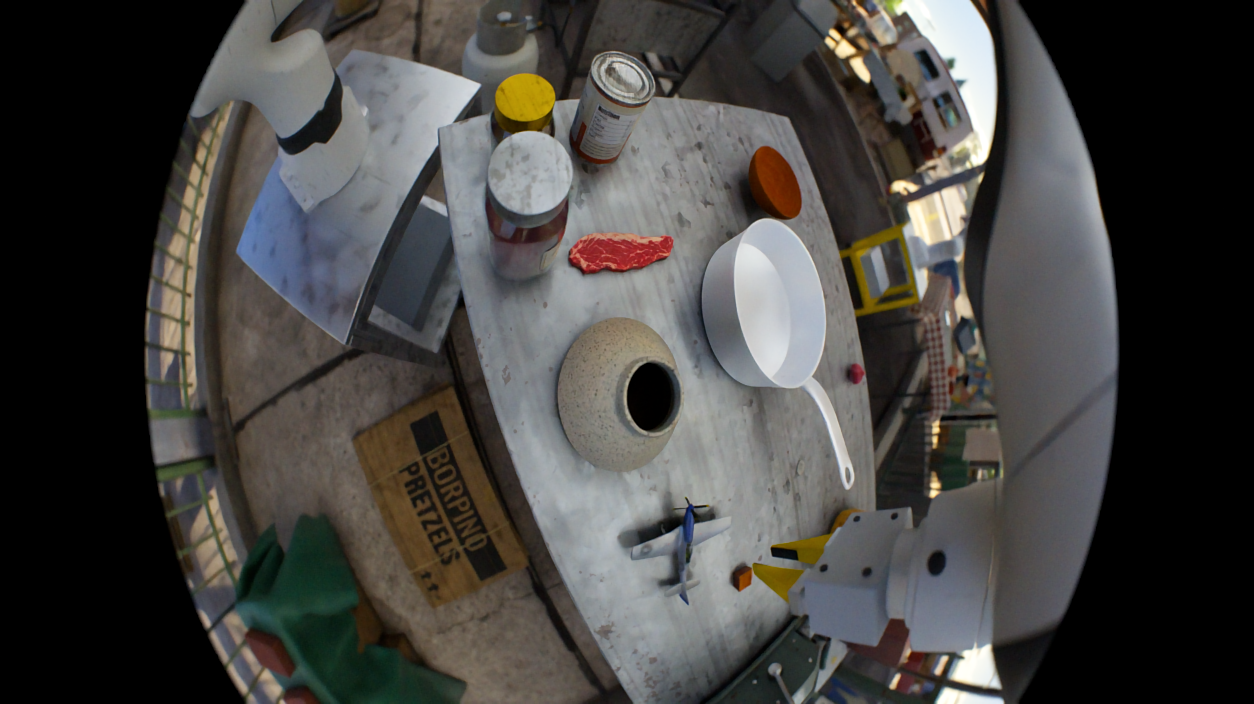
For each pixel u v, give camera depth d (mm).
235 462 409
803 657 364
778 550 231
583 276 352
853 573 126
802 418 485
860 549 141
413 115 343
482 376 991
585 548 326
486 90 821
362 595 665
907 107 2134
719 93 1590
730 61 1701
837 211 2017
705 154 446
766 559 435
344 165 273
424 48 904
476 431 971
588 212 361
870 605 104
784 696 301
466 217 303
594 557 329
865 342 2015
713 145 456
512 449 307
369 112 306
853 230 2114
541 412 322
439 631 800
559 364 334
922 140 2838
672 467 378
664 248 387
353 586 506
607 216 370
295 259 255
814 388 379
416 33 876
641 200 391
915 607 76
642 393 358
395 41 827
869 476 597
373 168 317
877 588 104
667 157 415
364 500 759
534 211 205
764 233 416
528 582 976
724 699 360
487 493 929
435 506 849
